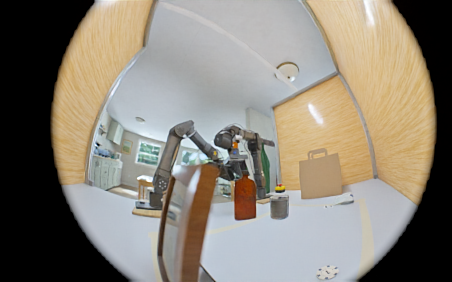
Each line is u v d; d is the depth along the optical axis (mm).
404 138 87
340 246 75
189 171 77
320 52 861
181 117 2155
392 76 96
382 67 128
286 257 109
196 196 53
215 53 960
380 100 218
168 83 1259
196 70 1136
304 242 145
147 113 1915
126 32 221
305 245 132
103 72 202
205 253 127
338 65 651
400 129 109
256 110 1980
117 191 1401
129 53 362
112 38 151
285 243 162
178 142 467
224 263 102
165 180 353
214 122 2407
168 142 432
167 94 1460
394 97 117
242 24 698
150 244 90
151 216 215
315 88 951
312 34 701
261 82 1358
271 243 173
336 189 428
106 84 260
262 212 421
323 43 755
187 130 512
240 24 698
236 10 578
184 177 82
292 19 612
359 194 281
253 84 1393
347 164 579
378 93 218
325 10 231
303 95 1052
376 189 216
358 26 126
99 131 1307
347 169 567
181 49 856
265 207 493
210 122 2403
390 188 131
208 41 828
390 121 171
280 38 804
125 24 175
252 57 1021
